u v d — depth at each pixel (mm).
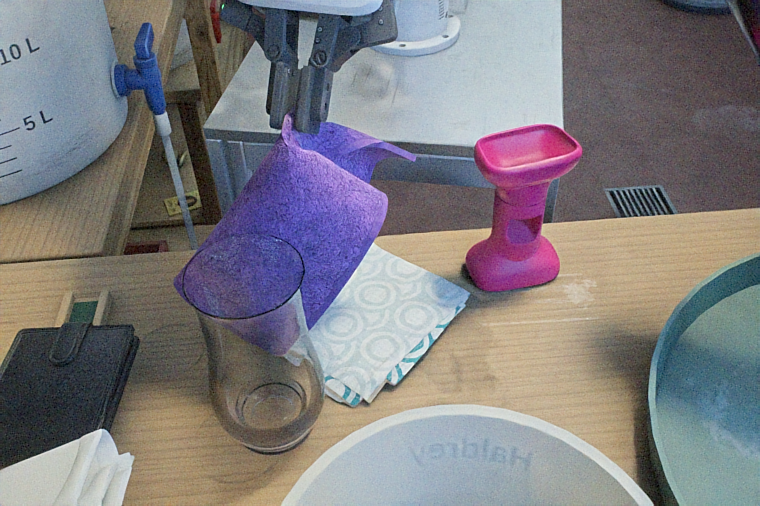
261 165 481
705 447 510
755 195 2130
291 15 470
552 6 971
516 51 888
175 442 535
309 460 520
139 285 653
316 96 465
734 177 2193
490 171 545
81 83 738
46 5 670
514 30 927
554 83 832
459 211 2123
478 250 633
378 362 564
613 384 558
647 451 516
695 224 686
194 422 547
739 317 594
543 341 591
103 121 786
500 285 624
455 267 656
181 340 605
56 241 699
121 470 466
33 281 661
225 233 505
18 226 717
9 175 723
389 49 887
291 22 473
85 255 688
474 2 988
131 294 645
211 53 1539
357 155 537
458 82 840
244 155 812
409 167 784
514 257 614
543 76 843
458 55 885
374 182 2235
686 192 2150
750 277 613
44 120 715
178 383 573
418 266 658
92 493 402
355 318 596
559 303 620
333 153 496
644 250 663
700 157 2270
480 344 591
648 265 649
